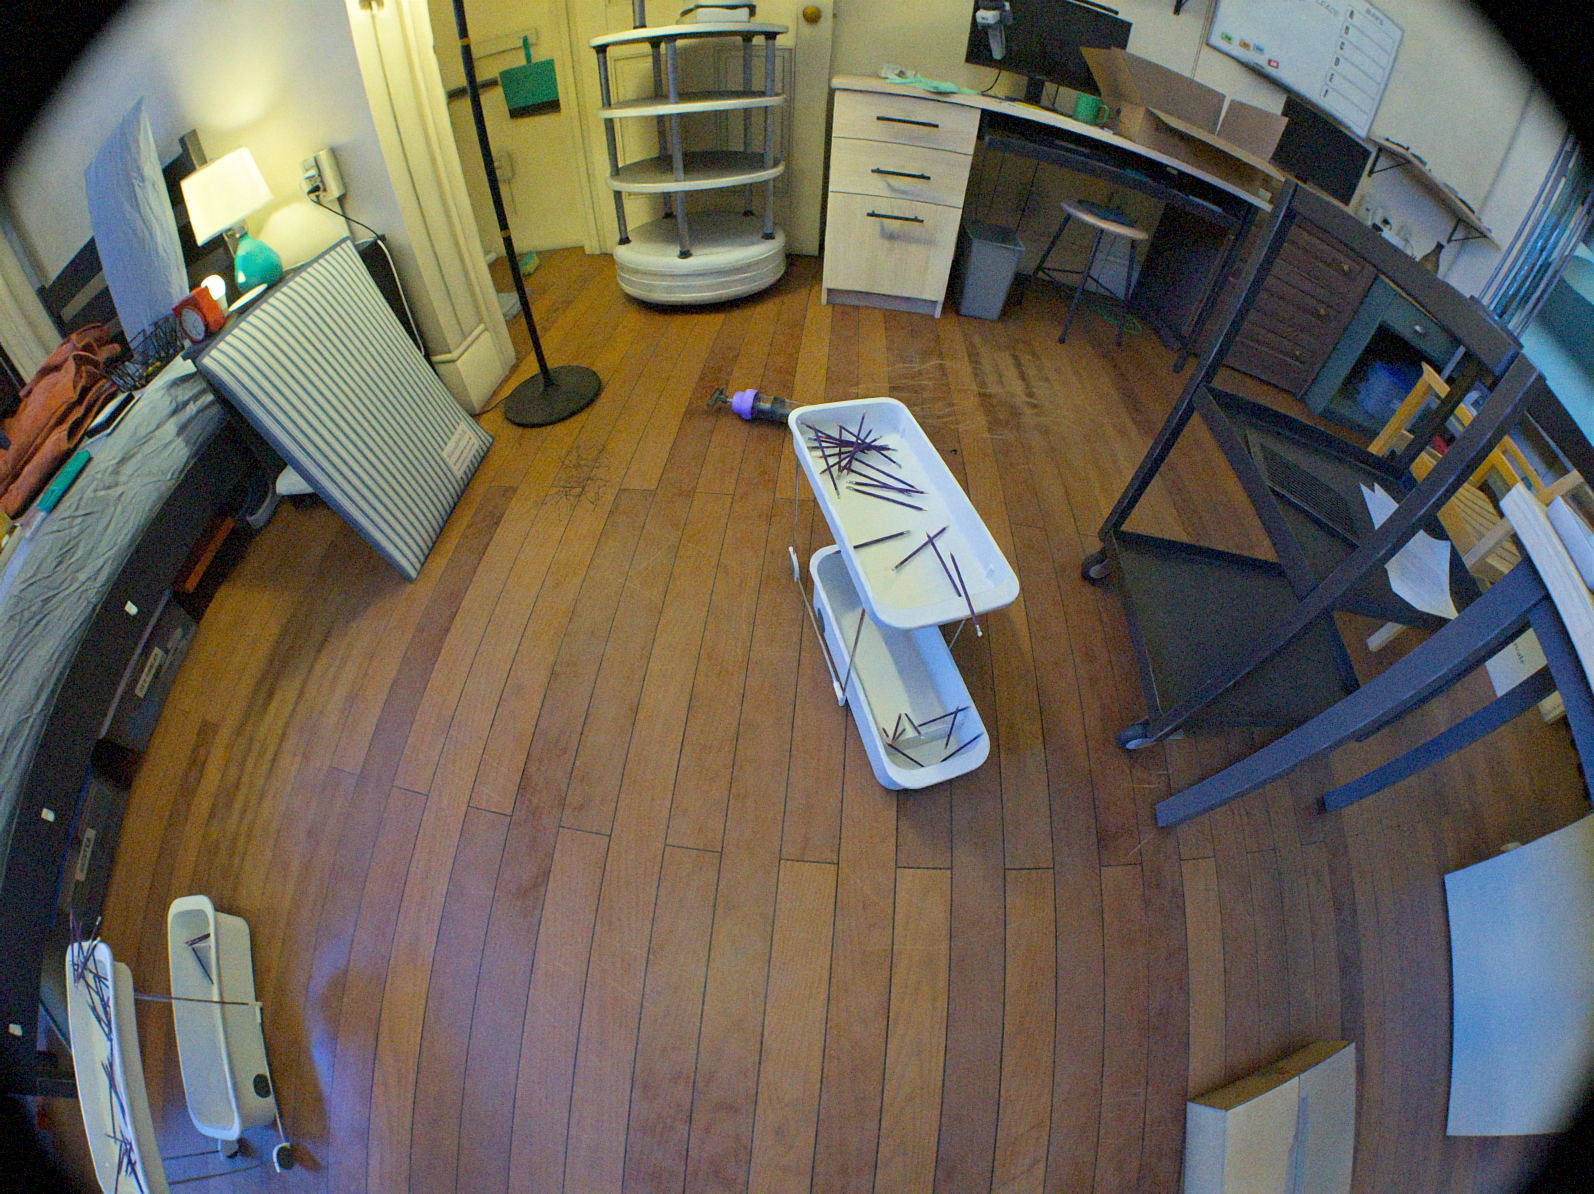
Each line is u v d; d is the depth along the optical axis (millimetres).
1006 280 1487
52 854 341
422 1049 536
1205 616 868
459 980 604
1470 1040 364
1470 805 720
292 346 615
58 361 415
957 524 707
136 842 578
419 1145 449
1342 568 390
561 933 662
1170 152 944
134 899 513
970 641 946
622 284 1530
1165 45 957
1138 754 835
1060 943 674
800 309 1587
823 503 696
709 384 1332
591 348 1443
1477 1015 379
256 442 901
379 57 500
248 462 921
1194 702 643
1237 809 775
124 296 506
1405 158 745
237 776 711
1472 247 872
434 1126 473
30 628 353
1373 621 1033
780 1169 502
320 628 903
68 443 476
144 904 517
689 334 1481
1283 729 859
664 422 1242
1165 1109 513
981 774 817
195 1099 311
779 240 1502
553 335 1500
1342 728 416
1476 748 808
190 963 460
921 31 1157
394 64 546
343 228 779
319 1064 479
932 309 1601
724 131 1442
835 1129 537
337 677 847
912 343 1495
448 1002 584
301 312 618
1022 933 685
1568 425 147
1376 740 839
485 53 1141
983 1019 619
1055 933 682
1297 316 1385
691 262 1384
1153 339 1738
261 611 917
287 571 981
